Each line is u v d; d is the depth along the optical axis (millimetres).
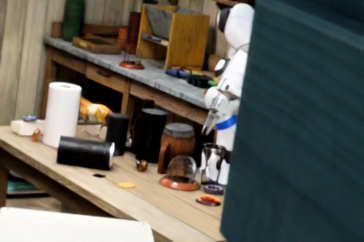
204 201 3745
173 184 3883
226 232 473
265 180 431
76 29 6702
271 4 446
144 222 3453
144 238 3185
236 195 465
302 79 402
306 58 400
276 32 434
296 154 401
